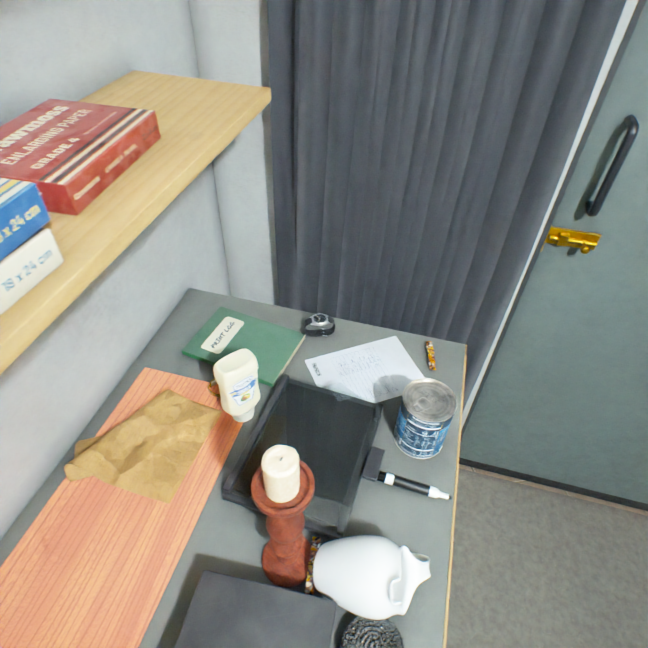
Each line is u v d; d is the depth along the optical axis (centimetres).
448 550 71.7
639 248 106.8
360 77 84.5
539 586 152.0
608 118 91.4
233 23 90.4
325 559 63.5
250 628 57.9
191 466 80.0
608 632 143.6
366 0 77.2
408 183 94.3
